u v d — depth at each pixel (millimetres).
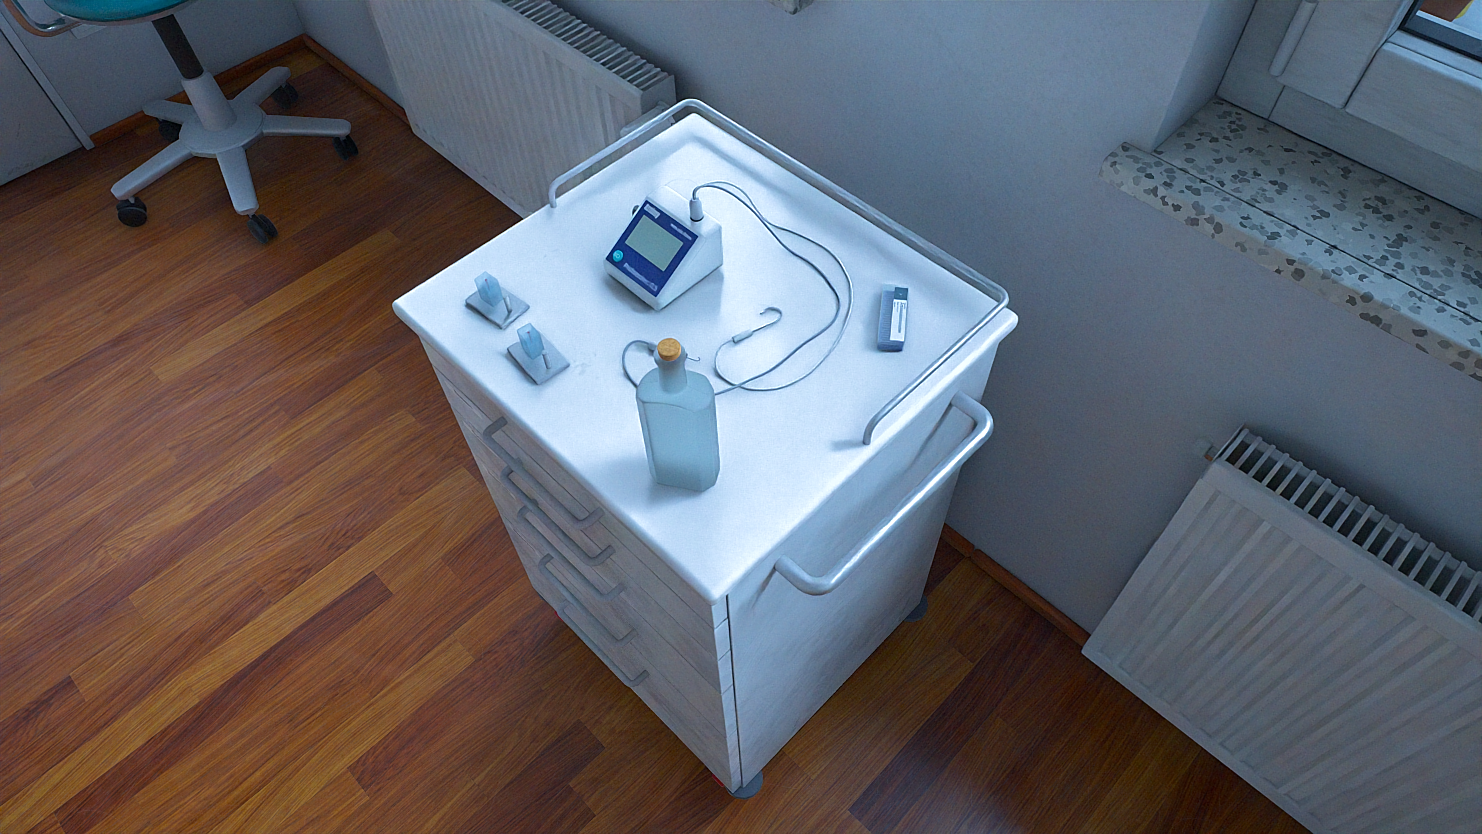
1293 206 948
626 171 1155
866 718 1593
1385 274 893
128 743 1590
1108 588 1524
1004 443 1491
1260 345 1043
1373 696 1097
